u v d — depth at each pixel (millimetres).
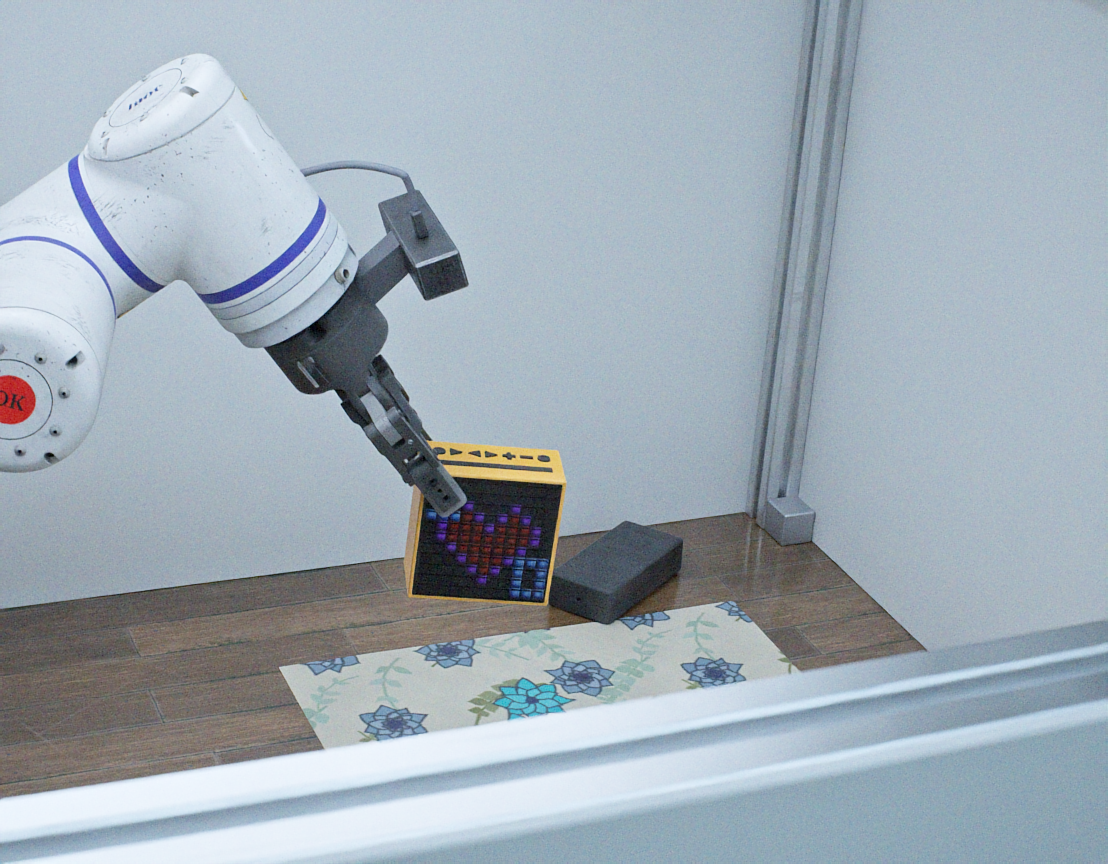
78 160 1368
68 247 1320
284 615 2101
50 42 1858
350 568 2194
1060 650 610
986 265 1983
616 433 2266
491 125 2064
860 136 2157
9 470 1248
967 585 2065
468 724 1956
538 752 546
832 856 559
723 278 2241
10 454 1241
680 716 564
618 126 2119
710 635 2133
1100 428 1852
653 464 2302
